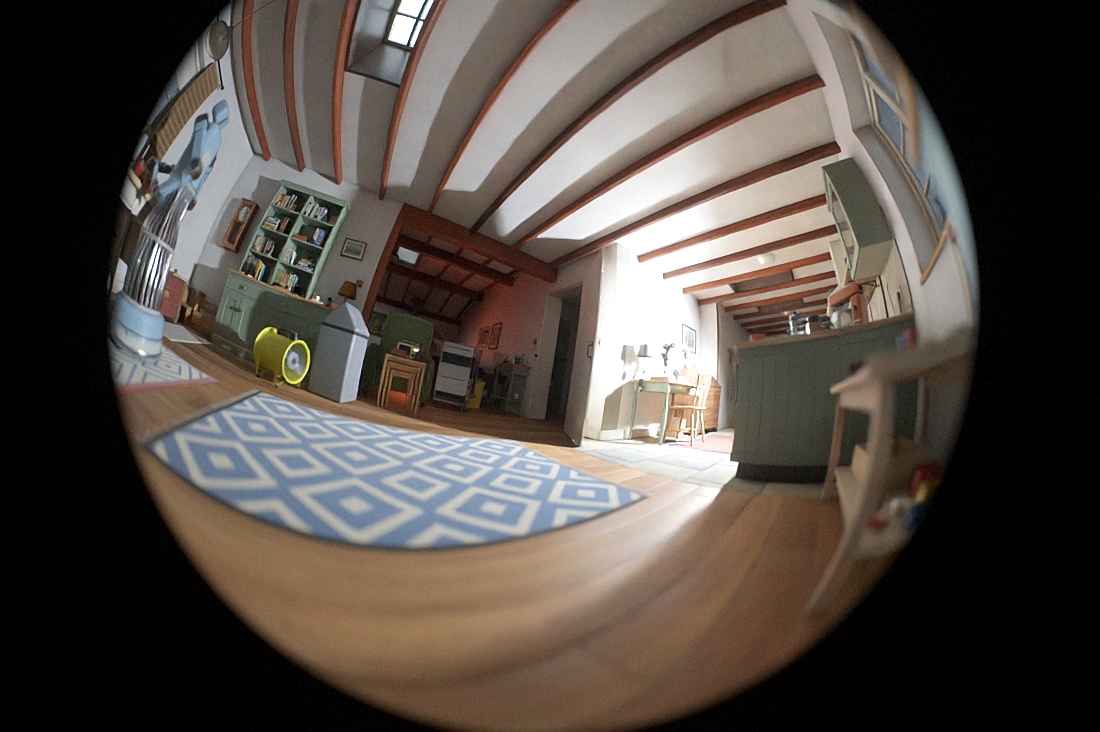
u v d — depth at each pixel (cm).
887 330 56.5
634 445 247.9
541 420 383.0
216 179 115.4
